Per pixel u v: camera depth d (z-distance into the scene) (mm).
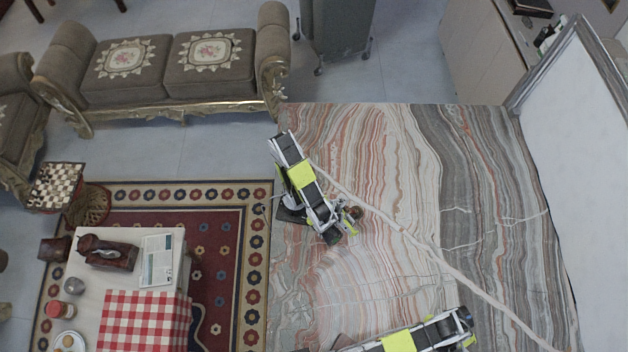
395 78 2704
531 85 1381
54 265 1938
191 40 2192
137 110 2183
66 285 1411
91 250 1472
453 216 1291
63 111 2076
